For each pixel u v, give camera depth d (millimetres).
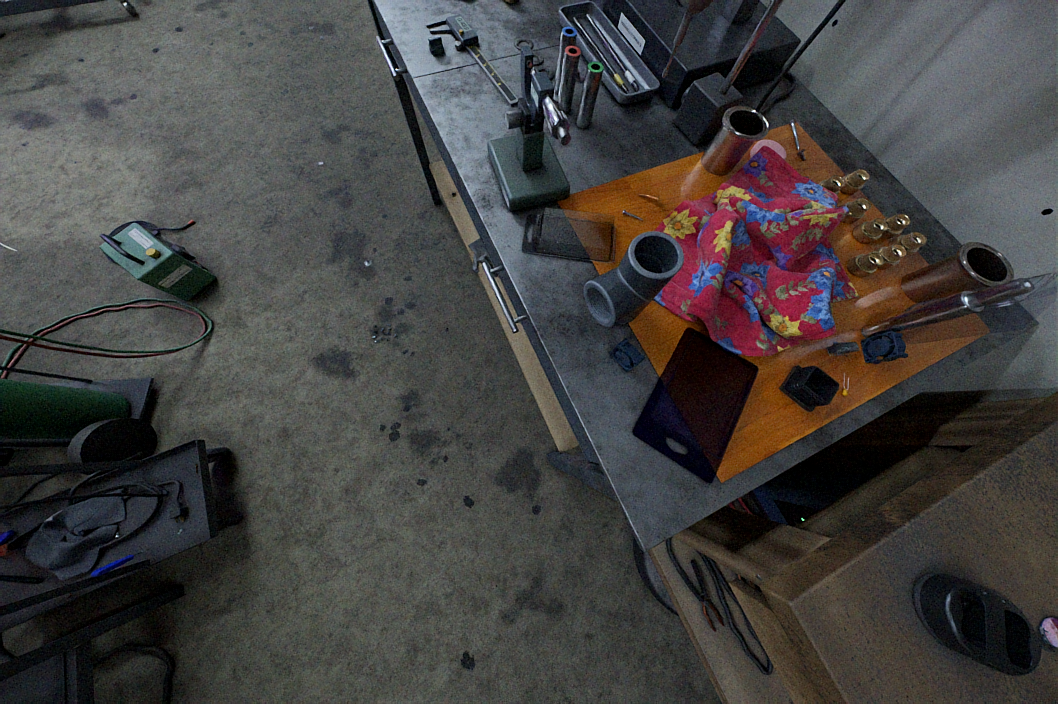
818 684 281
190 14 1802
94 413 990
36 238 1315
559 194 384
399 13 497
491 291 1113
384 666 945
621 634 1004
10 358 1155
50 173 1418
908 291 379
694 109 418
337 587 1000
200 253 1336
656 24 443
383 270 1361
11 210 1349
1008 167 367
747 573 370
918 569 289
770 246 350
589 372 330
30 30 1690
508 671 958
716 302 308
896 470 454
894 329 331
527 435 1179
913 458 461
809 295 320
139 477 947
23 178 1401
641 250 279
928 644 271
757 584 359
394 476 1109
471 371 1244
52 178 1410
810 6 466
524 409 1209
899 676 263
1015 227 378
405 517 1072
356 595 996
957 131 389
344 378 1207
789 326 331
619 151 431
